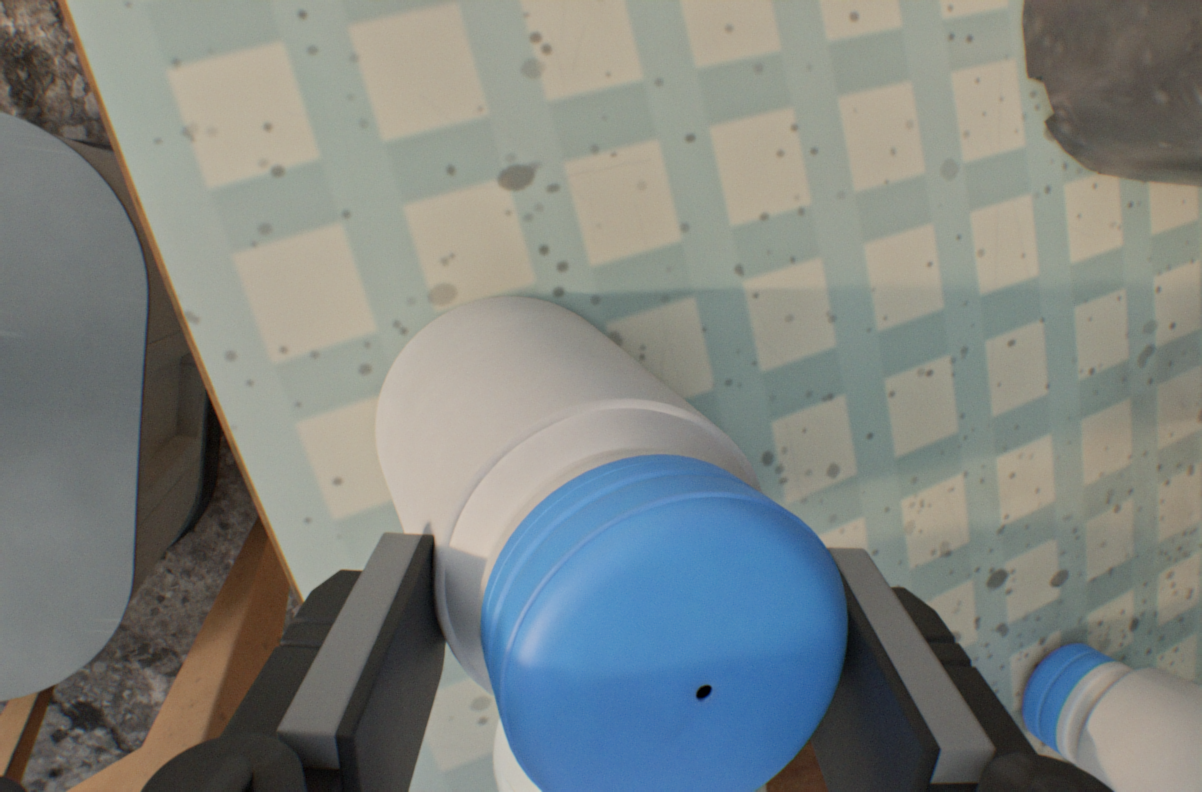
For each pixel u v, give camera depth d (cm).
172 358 60.3
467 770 18.7
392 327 15.8
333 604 8.1
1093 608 24.6
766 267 18.1
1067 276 21.0
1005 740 6.4
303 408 15.6
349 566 16.6
